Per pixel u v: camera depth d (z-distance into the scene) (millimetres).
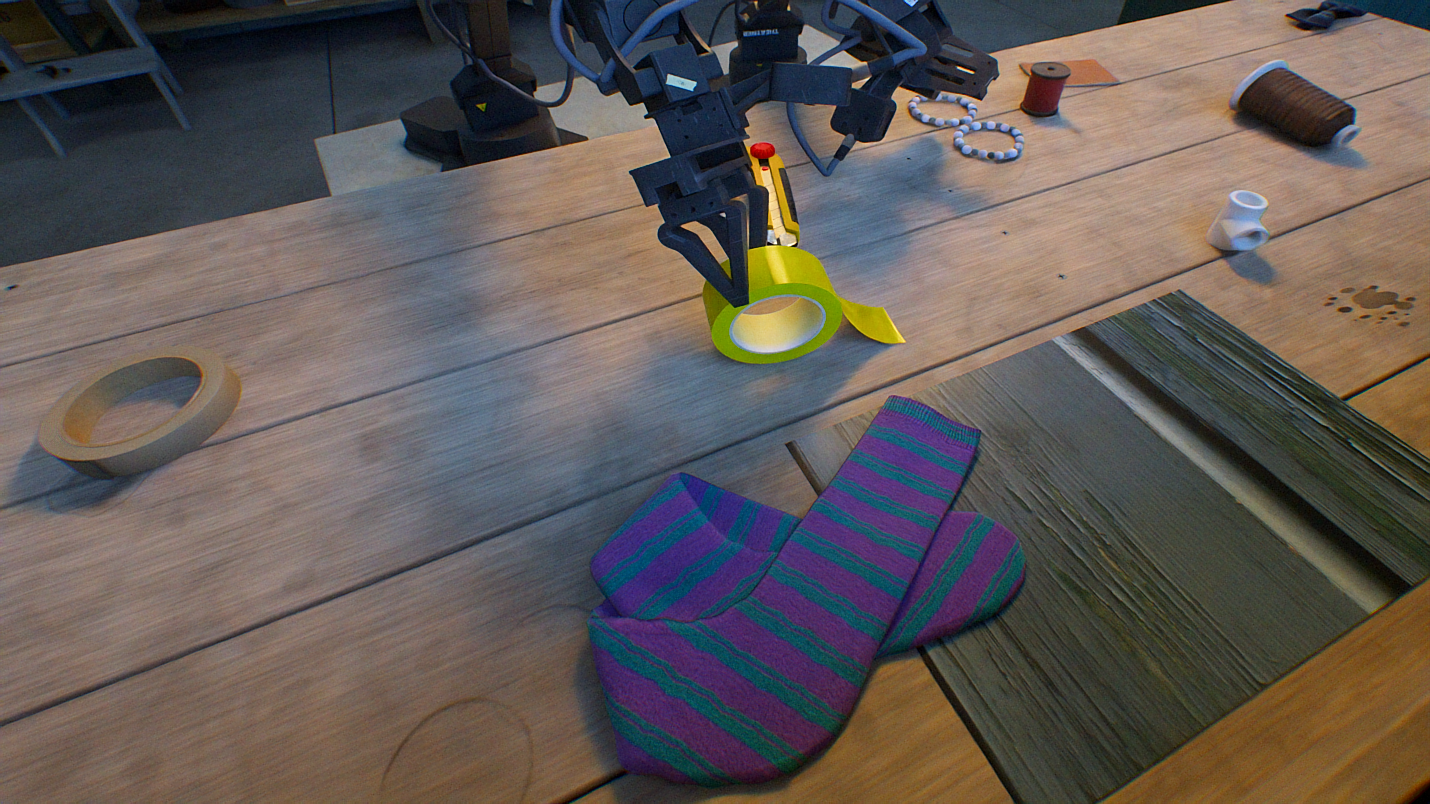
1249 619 375
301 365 516
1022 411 482
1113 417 478
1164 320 551
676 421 477
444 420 478
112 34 2750
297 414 481
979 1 3384
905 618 369
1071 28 3117
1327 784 262
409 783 319
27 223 2005
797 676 344
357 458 454
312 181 2173
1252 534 412
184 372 505
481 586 389
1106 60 930
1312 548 406
